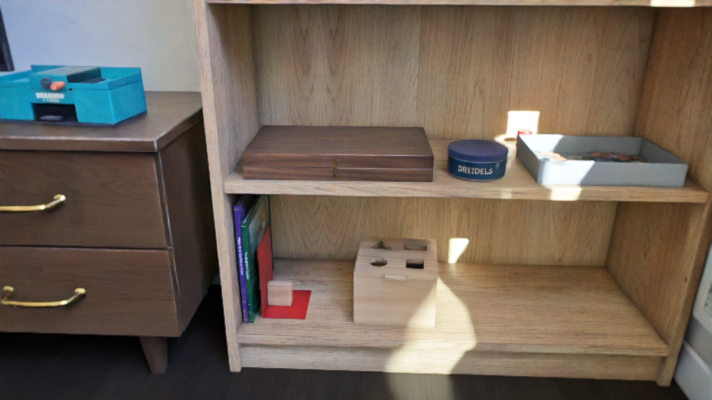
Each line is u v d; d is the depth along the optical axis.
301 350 1.058
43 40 1.170
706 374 0.947
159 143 0.819
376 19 1.099
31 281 0.923
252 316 1.060
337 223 1.278
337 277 1.235
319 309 1.112
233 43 0.967
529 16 1.083
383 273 1.016
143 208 0.861
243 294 1.040
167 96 1.111
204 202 1.072
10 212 0.824
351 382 1.039
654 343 1.011
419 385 1.032
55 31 1.162
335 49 1.125
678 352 1.002
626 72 1.116
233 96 0.975
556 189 0.899
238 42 1.002
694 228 0.930
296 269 1.268
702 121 0.913
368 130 1.062
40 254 0.902
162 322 0.944
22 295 0.935
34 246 0.902
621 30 1.086
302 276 1.238
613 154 1.014
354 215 1.268
